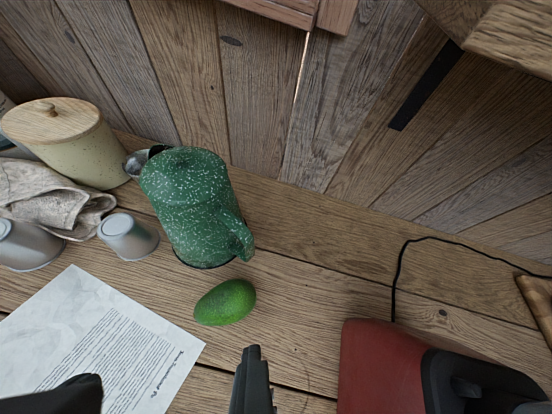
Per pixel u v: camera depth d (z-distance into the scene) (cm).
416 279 44.1
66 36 33.5
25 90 41.5
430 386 17.9
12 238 26.6
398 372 21.0
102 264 32.9
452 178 39.4
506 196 40.1
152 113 43.3
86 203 35.5
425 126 32.3
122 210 38.7
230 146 47.4
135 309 30.5
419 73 26.7
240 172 50.6
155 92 38.7
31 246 28.7
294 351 31.9
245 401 7.1
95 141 33.2
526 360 39.2
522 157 32.8
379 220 51.6
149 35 30.4
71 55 36.2
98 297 30.3
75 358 26.3
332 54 27.1
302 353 32.0
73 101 33.8
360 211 51.9
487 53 9.4
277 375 29.8
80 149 32.0
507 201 41.0
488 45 9.2
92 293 30.5
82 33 32.5
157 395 26.0
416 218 52.8
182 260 35.2
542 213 41.5
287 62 29.2
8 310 27.5
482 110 28.6
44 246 30.3
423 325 38.7
